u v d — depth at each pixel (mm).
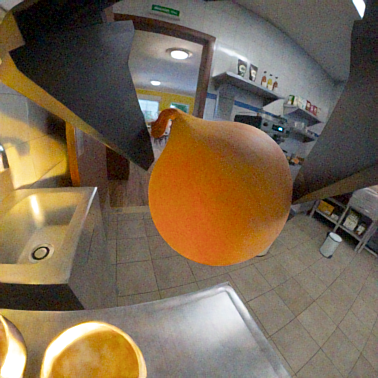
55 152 776
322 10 707
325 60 1540
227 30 1195
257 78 1579
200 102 1513
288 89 1788
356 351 520
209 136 54
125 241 1410
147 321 172
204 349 148
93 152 954
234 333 169
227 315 194
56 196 444
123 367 110
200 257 58
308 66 1696
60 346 89
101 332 124
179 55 2683
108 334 126
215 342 157
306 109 1801
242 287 1129
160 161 64
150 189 67
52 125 698
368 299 898
